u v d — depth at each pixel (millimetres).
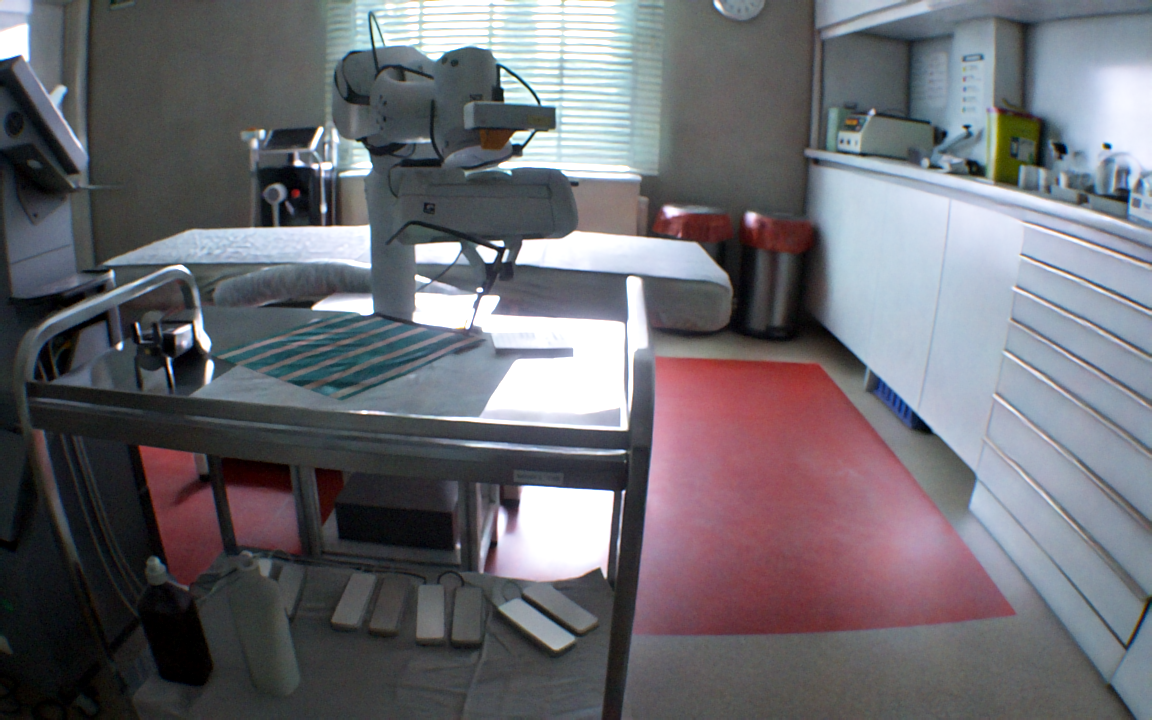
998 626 1445
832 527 1941
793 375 3168
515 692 1067
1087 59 1914
